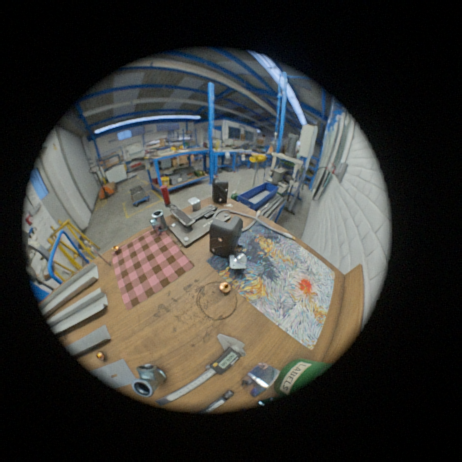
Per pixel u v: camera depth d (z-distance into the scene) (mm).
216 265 272
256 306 193
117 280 229
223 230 226
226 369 97
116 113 2318
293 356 91
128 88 1210
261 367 89
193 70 739
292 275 232
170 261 281
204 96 3221
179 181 2371
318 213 1089
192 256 294
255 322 169
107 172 3157
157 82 1550
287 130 7164
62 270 604
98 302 173
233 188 2658
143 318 173
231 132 5600
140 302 198
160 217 323
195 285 237
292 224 1685
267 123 7535
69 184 1221
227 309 196
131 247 312
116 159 4588
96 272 235
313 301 169
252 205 825
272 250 296
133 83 1160
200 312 193
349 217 312
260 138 10122
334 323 104
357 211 239
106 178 4680
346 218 342
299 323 143
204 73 863
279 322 158
